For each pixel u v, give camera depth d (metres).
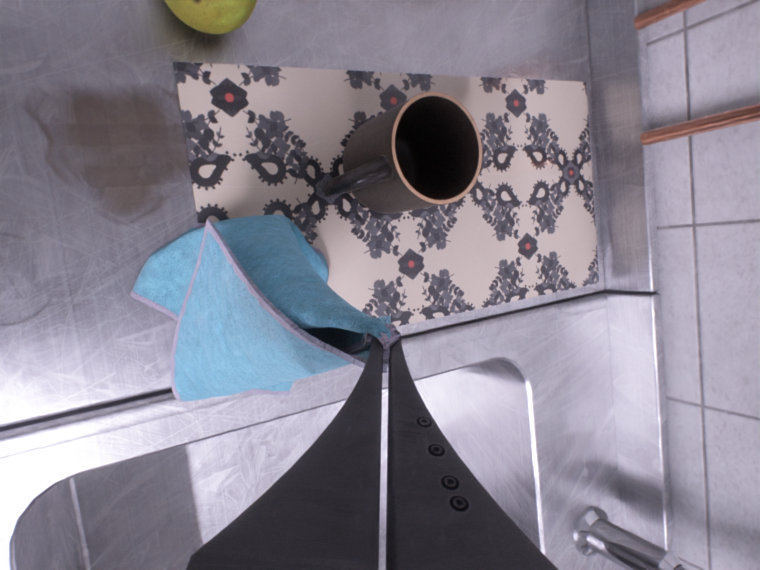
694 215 0.550
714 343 0.552
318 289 0.245
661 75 0.557
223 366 0.306
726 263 0.529
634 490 0.649
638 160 0.578
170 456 0.696
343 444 0.142
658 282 0.592
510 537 0.120
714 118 0.492
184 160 0.402
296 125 0.440
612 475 0.662
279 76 0.431
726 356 0.543
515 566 0.113
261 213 0.429
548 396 0.602
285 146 0.436
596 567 0.655
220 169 0.412
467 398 0.686
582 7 0.599
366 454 0.140
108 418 0.384
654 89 0.566
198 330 0.320
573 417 0.623
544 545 0.610
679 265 0.572
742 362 0.531
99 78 0.373
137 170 0.387
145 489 0.683
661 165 0.572
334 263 0.462
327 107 0.452
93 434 0.381
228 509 0.736
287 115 0.436
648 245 0.583
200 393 0.353
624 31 0.569
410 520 0.122
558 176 0.588
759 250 0.501
